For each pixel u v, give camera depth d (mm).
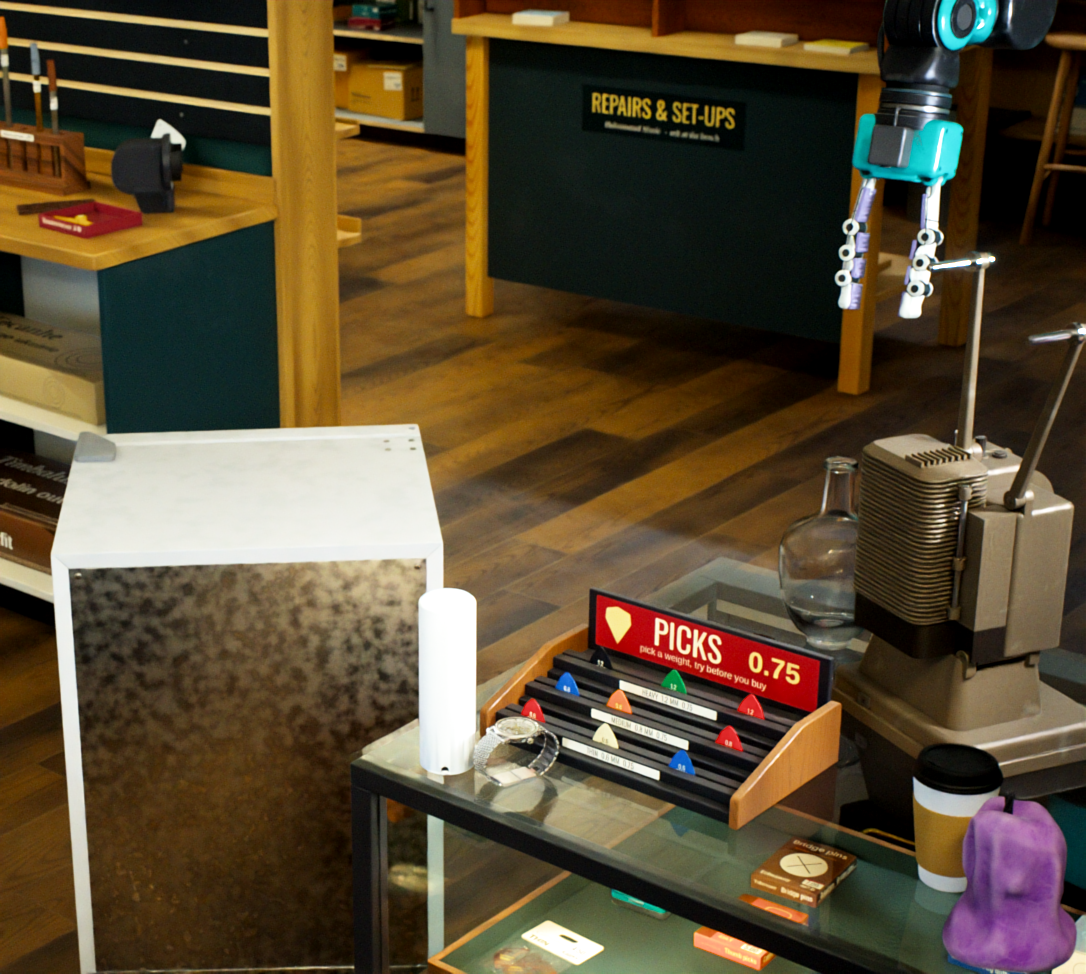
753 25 5826
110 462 3022
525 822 1871
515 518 5095
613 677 2000
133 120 4630
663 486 5242
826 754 1909
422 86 9028
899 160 2010
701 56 5802
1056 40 6877
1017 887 1589
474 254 6580
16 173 4638
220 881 2880
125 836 2861
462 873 3629
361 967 2058
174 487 2918
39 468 4918
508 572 4800
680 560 4817
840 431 5543
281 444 3058
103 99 4677
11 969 3424
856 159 2058
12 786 3986
